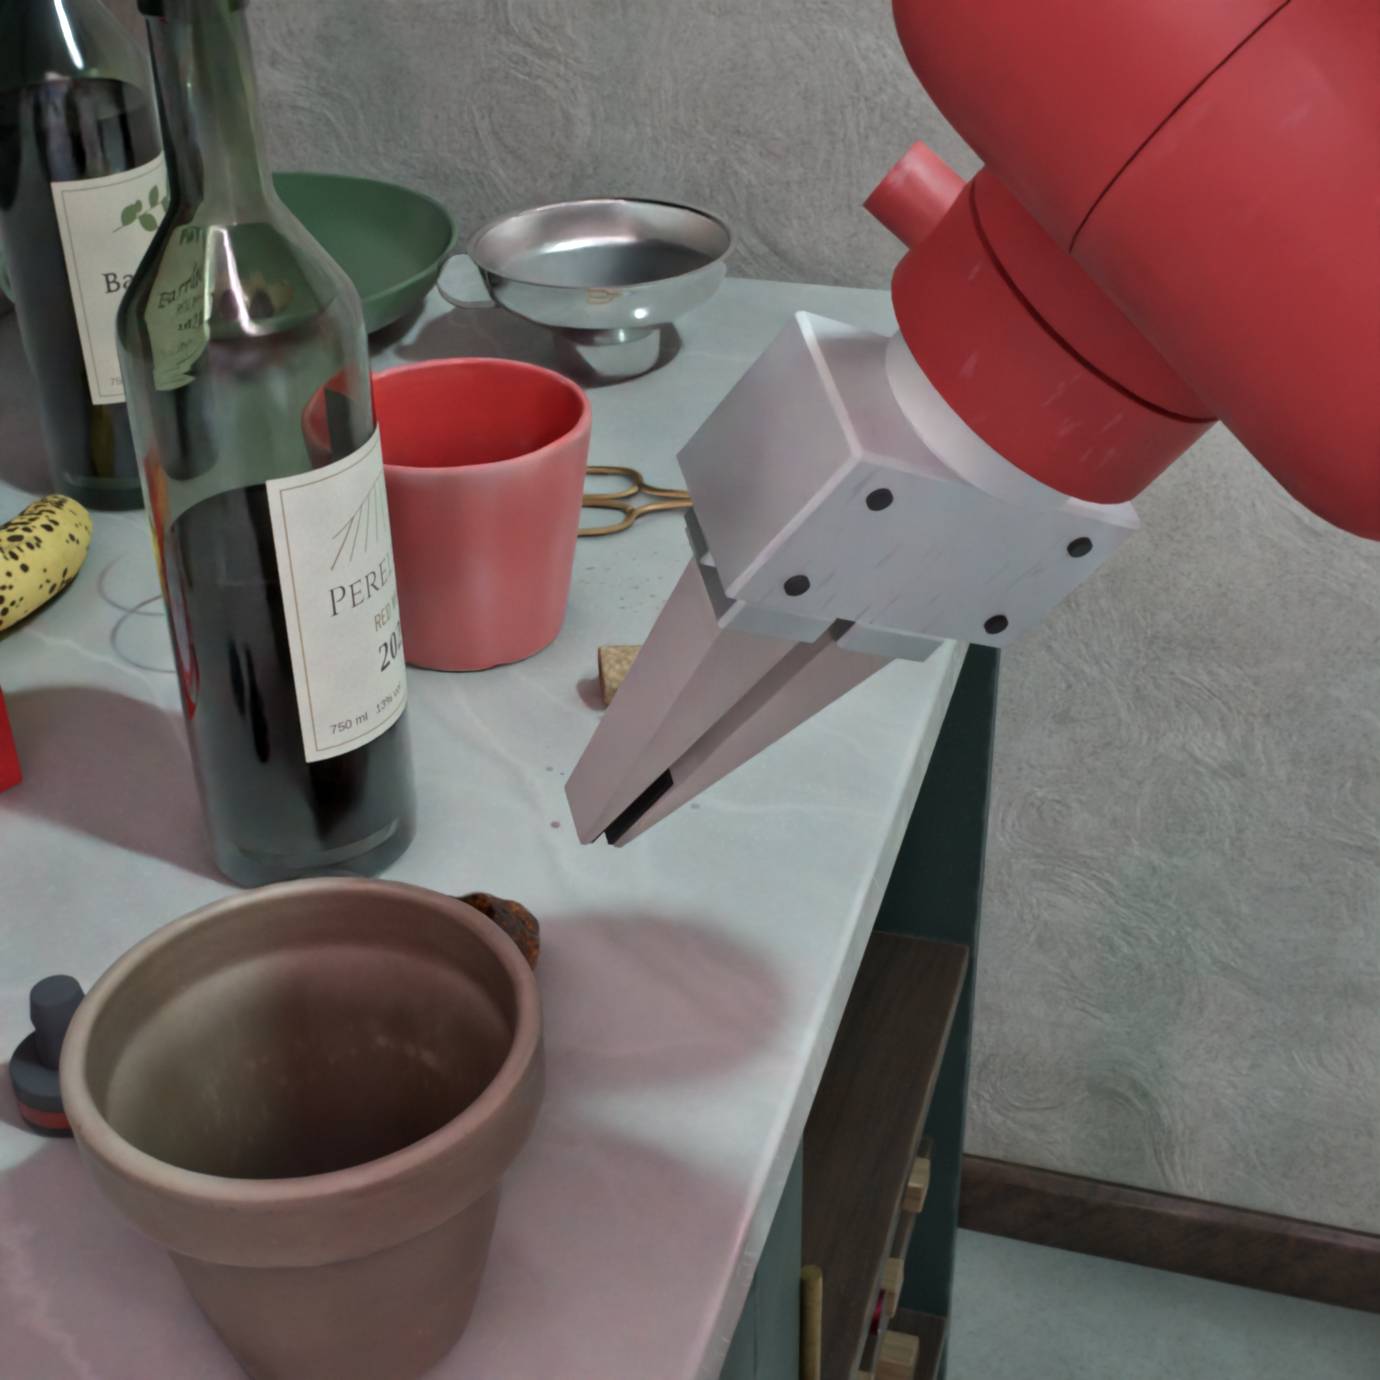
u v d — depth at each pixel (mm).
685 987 631
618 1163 567
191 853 697
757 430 450
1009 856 1555
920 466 434
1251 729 1436
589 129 1347
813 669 509
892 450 430
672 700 506
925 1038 1257
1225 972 1552
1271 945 1526
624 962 642
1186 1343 1646
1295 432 313
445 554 755
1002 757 1510
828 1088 1221
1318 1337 1648
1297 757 1436
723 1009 622
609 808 544
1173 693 1439
